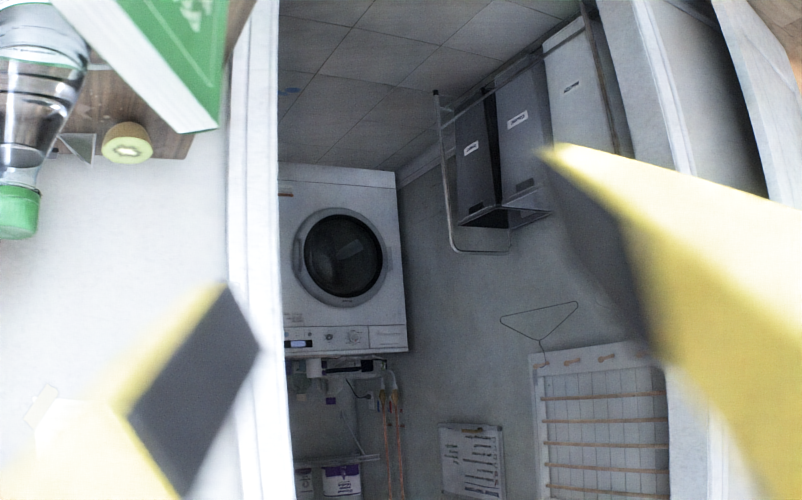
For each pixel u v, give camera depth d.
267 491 0.705
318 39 1.869
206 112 0.225
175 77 0.194
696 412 1.194
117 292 0.685
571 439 1.974
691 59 1.477
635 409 1.726
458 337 2.667
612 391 1.823
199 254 0.747
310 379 3.268
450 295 2.739
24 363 0.606
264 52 0.846
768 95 1.381
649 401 1.677
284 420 0.740
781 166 1.267
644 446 1.638
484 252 2.237
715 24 1.627
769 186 1.225
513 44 1.977
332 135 2.692
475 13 1.774
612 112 1.494
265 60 0.844
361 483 3.532
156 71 0.187
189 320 0.063
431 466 2.820
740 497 1.193
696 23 1.568
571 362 1.894
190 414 0.053
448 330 2.743
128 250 0.703
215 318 0.066
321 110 2.419
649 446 1.620
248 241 0.770
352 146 2.845
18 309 0.616
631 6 1.387
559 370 2.003
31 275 0.634
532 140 1.833
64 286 0.653
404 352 3.108
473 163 2.123
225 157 0.792
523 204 1.994
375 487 3.366
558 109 1.726
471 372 2.564
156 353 0.055
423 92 2.326
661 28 1.433
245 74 0.819
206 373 0.059
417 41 1.933
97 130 0.601
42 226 0.652
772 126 1.302
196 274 0.740
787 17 1.665
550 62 1.766
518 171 1.886
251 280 0.760
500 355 2.389
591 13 1.770
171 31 0.186
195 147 0.774
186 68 0.202
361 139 2.767
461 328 2.649
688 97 1.407
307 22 1.761
